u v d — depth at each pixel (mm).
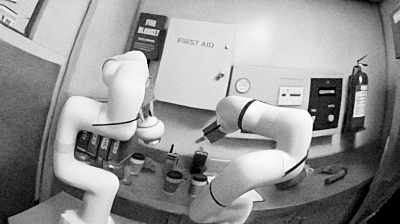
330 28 942
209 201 212
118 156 641
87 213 237
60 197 346
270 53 991
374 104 550
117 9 1036
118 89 350
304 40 966
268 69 877
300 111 257
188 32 1007
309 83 770
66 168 294
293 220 212
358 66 677
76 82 730
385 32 720
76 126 331
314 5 1048
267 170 190
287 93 777
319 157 561
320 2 1045
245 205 226
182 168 763
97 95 903
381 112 479
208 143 826
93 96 865
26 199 310
